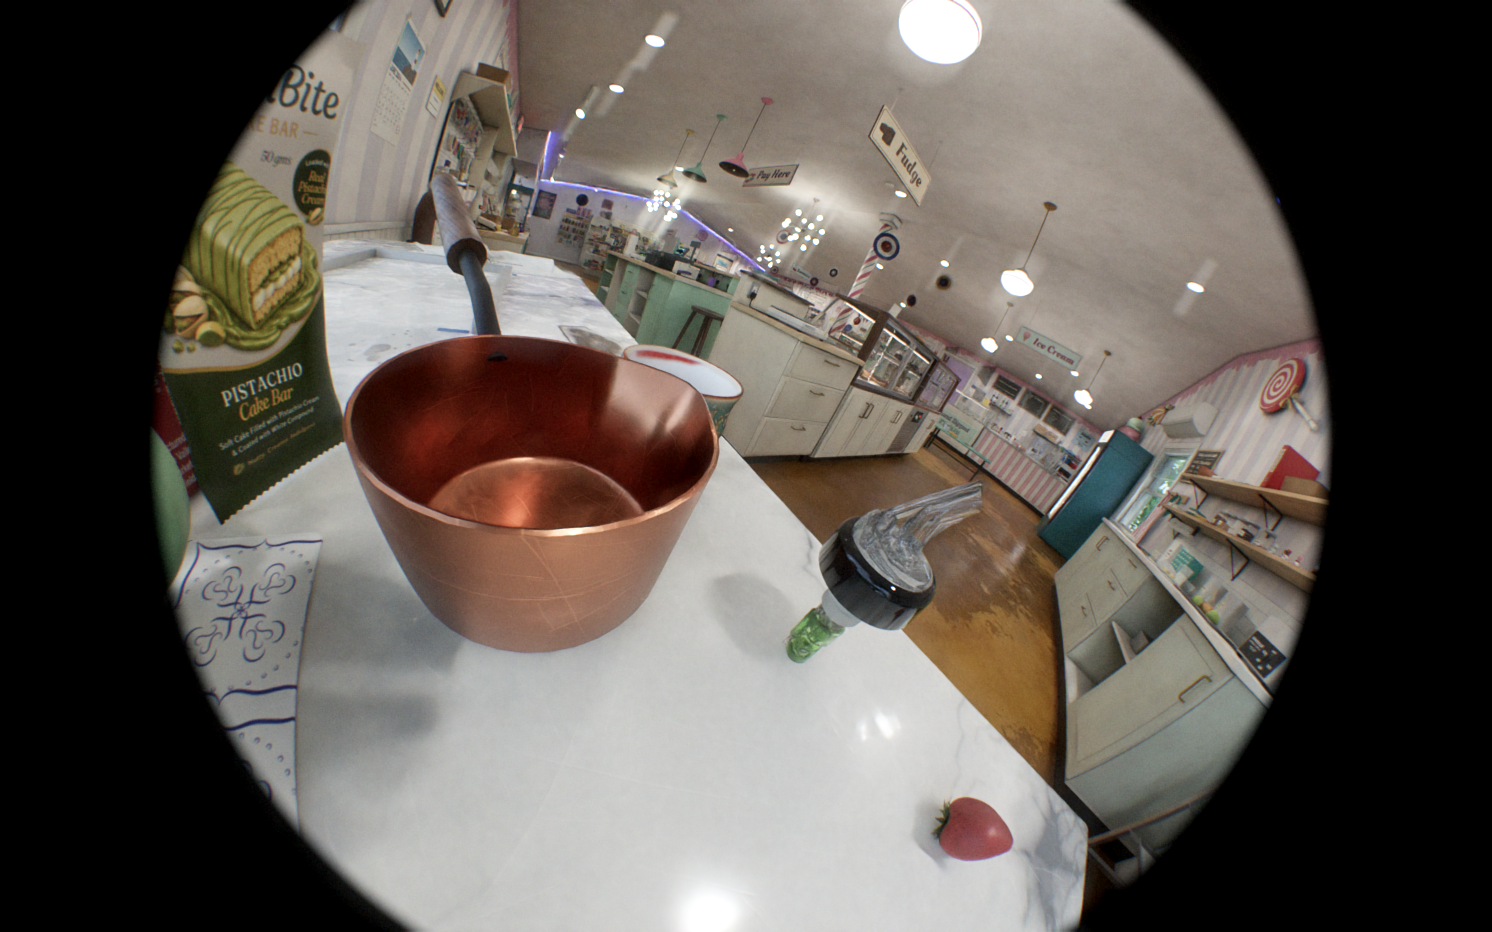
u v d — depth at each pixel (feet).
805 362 5.511
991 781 0.265
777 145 9.841
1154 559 4.407
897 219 14.119
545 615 0.218
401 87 1.306
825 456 7.984
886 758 0.293
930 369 9.218
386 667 0.173
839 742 0.305
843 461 9.229
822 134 7.855
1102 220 4.551
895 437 10.519
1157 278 4.683
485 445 0.427
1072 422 19.078
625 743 0.238
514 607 0.198
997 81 2.770
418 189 2.932
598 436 0.530
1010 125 3.698
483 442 0.421
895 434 10.157
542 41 3.799
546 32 3.481
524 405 0.454
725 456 0.858
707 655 0.368
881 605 0.269
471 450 0.404
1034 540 10.998
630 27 3.651
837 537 0.328
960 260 14.043
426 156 2.709
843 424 7.522
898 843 0.191
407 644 0.204
